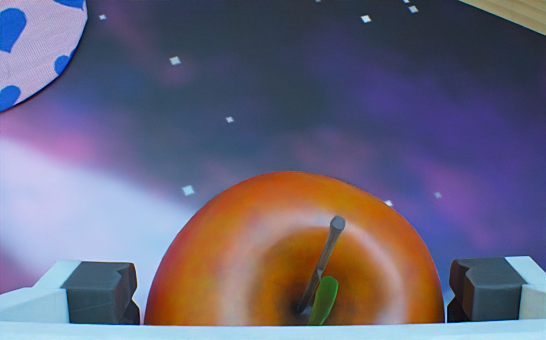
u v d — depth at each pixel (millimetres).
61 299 110
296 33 203
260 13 205
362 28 207
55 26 193
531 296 107
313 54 201
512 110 201
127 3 201
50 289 110
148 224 173
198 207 177
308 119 191
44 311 106
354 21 208
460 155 192
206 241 119
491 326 74
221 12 204
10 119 181
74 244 169
